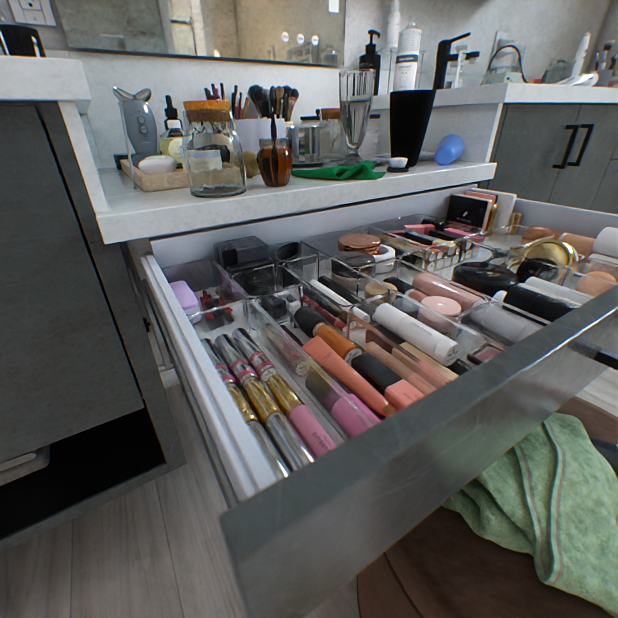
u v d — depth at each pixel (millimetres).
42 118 357
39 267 393
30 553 735
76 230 397
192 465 918
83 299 432
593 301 267
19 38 600
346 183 552
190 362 242
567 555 305
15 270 382
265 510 129
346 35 1017
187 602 654
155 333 332
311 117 939
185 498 837
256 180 598
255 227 500
